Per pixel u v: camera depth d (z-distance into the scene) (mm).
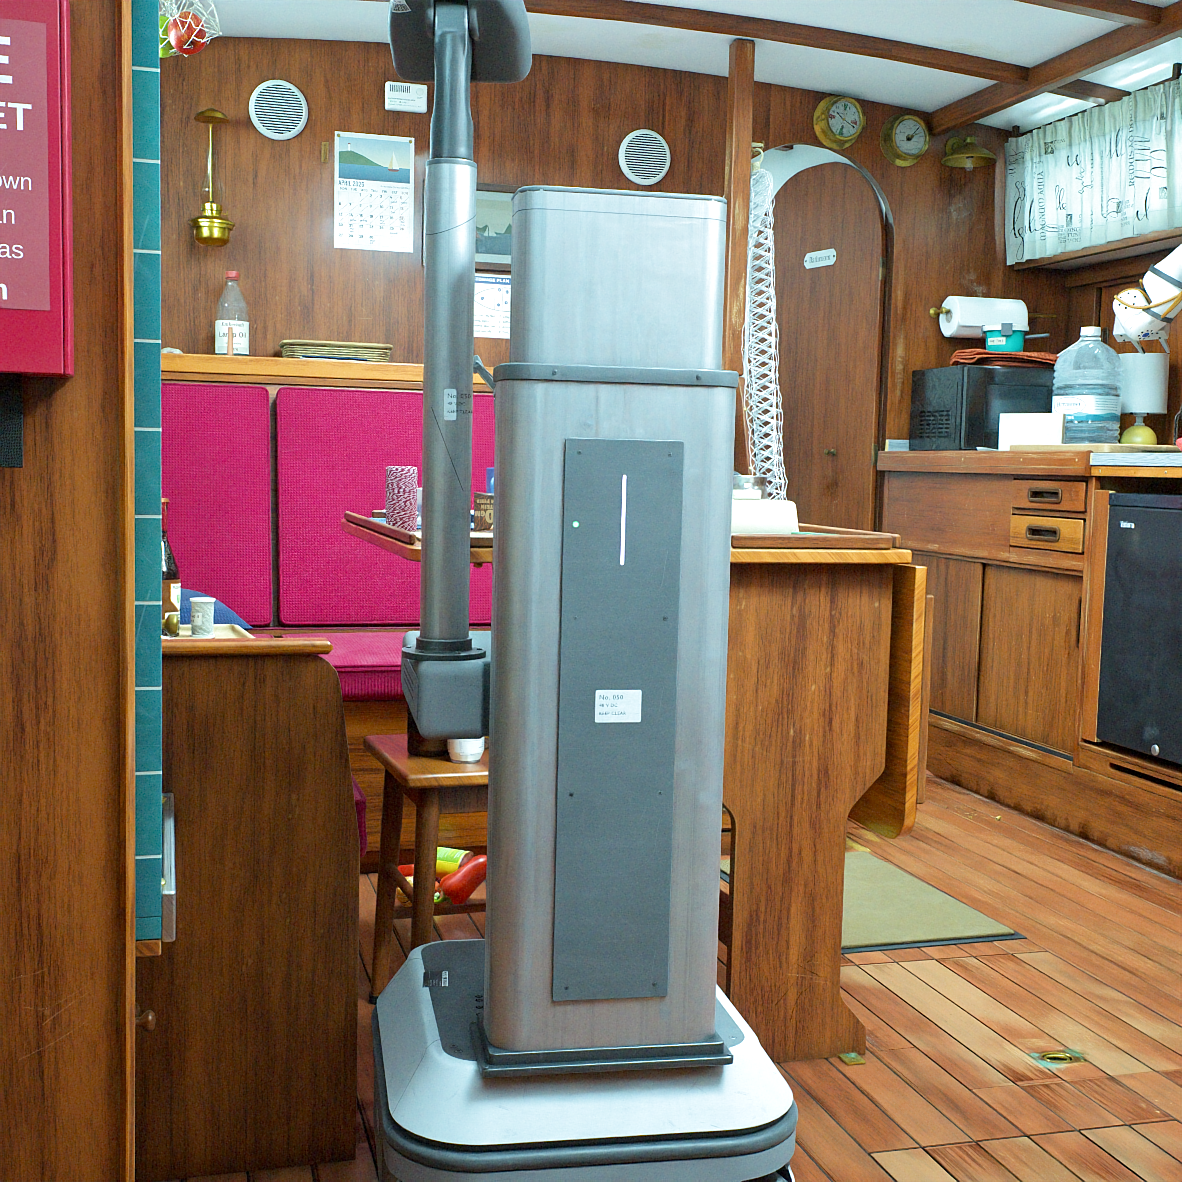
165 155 3776
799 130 4232
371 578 3506
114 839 1275
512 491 1421
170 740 1689
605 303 1426
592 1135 1462
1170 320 3562
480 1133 1446
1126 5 3303
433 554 1536
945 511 4060
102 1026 1287
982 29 3589
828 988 2129
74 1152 1290
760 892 2086
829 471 4617
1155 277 3547
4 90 1150
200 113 3680
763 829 2078
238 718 1708
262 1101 1757
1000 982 2477
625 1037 1484
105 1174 1299
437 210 1505
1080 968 2558
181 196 3795
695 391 1436
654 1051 1488
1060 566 3540
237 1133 1753
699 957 1491
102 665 1258
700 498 1447
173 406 3454
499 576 1441
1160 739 3179
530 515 1418
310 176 3877
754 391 3850
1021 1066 2131
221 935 1726
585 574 1430
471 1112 1456
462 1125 1450
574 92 4046
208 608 2694
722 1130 1486
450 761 2108
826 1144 1868
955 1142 1884
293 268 3887
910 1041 2213
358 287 3937
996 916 2841
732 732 2051
